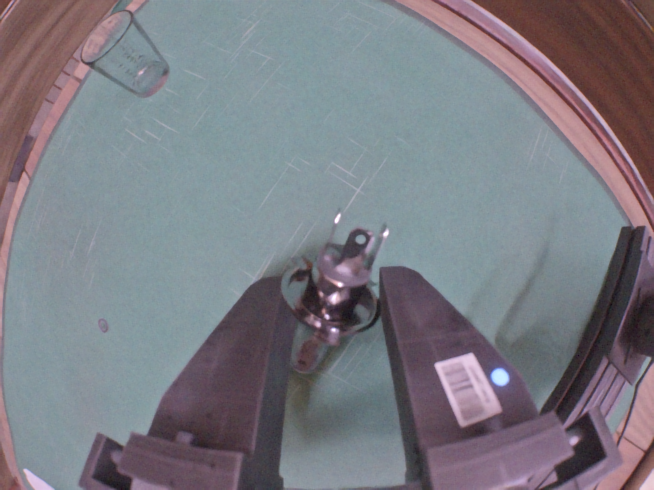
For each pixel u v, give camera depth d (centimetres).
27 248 20.0
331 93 19.9
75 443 20.2
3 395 20.2
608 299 18.5
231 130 20.0
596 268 19.9
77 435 20.2
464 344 6.8
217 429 5.5
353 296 9.3
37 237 20.0
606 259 19.9
